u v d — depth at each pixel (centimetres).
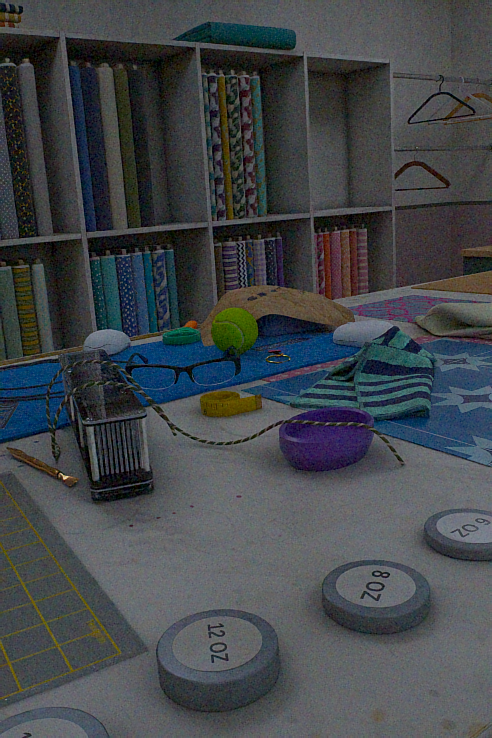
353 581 40.2
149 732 31.1
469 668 34.0
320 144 348.5
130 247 275.7
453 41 395.6
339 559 44.9
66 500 56.5
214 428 71.8
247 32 277.3
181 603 41.1
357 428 64.2
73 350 114.1
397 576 40.4
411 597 38.3
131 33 283.9
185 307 308.6
